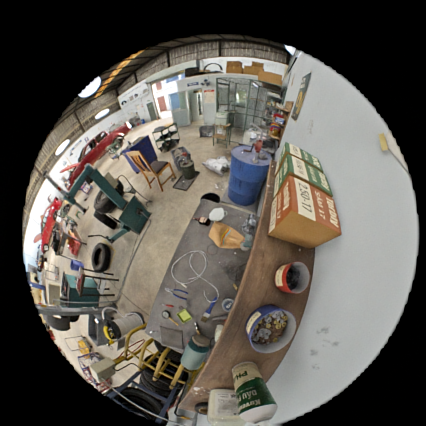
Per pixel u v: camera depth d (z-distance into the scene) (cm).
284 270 19.8
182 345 54.4
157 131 208.2
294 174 21.2
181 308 66.8
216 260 80.5
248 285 23.4
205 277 75.9
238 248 83.1
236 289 71.7
